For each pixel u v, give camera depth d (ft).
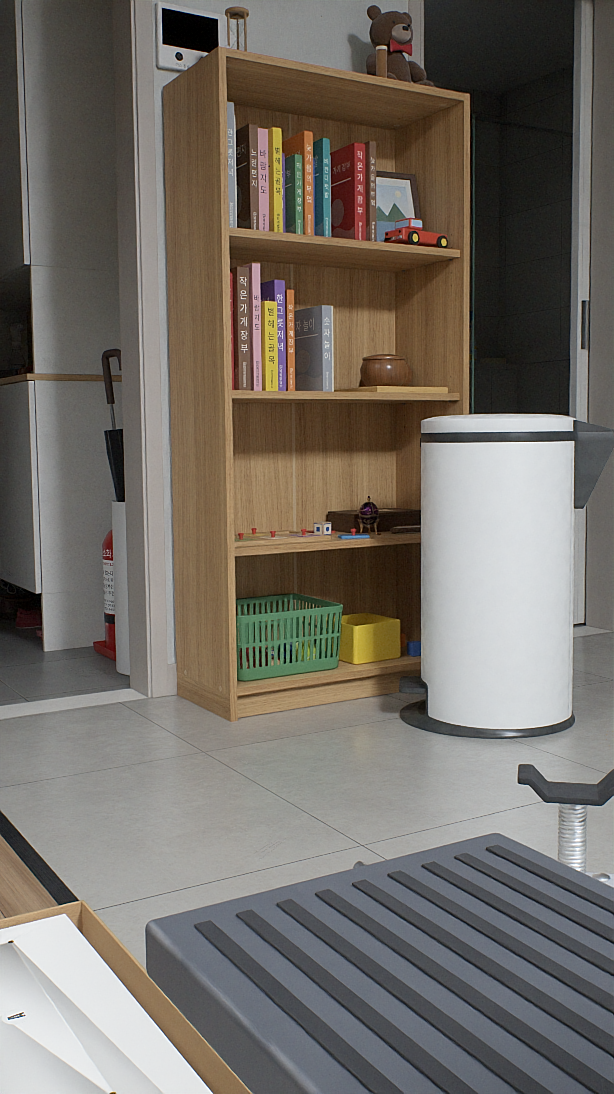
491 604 7.498
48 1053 3.453
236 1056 1.269
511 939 1.434
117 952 4.159
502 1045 1.195
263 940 1.450
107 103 10.686
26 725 8.039
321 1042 1.197
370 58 8.828
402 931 1.471
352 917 1.505
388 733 7.719
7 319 14.157
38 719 8.206
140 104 8.374
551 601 7.570
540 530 7.472
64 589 10.859
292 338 8.490
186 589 8.637
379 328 9.644
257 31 8.876
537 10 14.172
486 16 14.359
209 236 7.892
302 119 9.080
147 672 8.825
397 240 8.645
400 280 9.616
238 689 8.080
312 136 8.334
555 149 16.660
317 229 8.526
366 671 8.666
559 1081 1.127
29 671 9.894
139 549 8.817
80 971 3.981
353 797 6.368
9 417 11.181
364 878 1.648
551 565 7.543
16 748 7.447
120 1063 3.394
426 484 7.812
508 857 1.711
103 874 5.286
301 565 9.425
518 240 17.504
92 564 10.988
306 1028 1.225
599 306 11.446
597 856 5.442
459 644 7.626
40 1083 3.293
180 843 5.678
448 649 7.694
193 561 8.485
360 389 8.864
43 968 4.007
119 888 5.121
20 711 8.452
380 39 8.877
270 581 9.279
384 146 9.518
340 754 7.226
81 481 10.860
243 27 8.809
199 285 8.089
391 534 9.009
